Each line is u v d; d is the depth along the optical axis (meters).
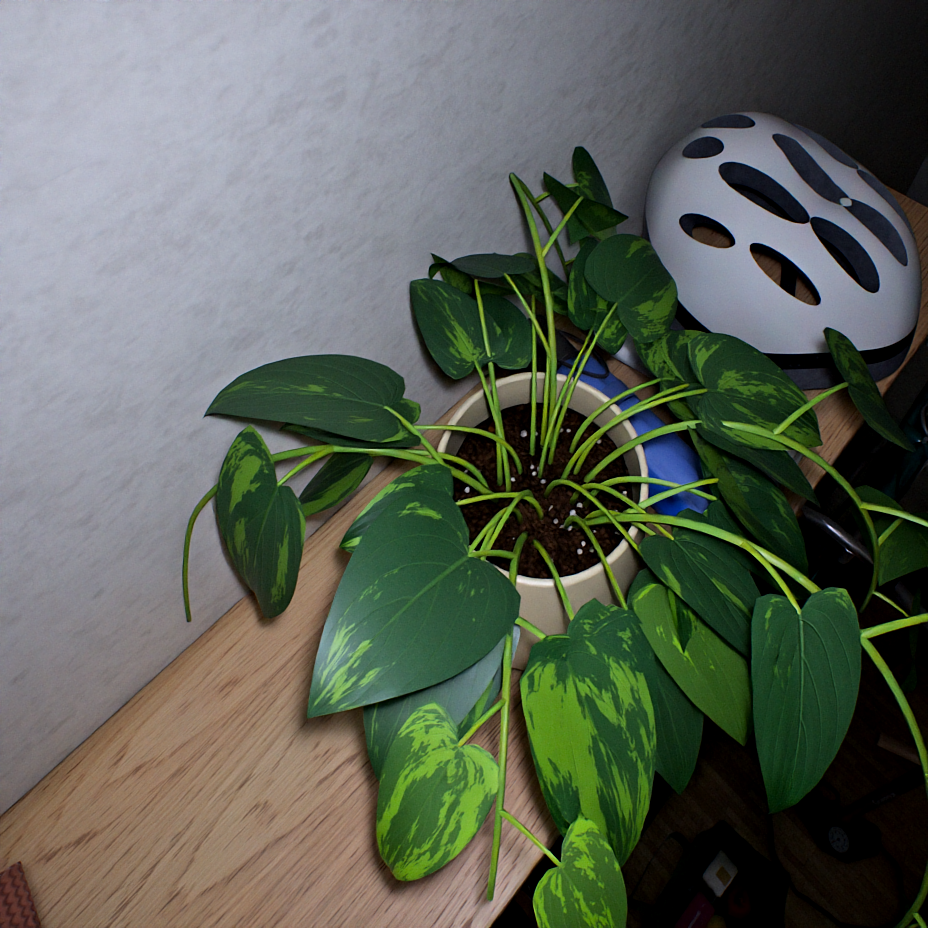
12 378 0.310
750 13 0.646
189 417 0.397
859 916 2.042
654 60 0.565
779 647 0.291
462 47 0.405
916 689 2.364
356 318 0.459
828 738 0.300
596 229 0.509
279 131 0.344
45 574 0.379
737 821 2.173
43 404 0.327
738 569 0.366
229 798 0.455
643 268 0.456
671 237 0.606
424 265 0.483
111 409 0.356
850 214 0.541
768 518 0.407
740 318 0.570
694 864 1.876
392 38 0.365
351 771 0.461
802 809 2.175
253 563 0.393
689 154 0.610
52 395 0.328
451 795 0.293
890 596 2.532
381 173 0.409
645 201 0.651
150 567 0.437
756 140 0.565
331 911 0.421
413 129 0.409
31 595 0.380
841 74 0.926
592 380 0.557
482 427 0.464
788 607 0.296
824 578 1.539
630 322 0.431
